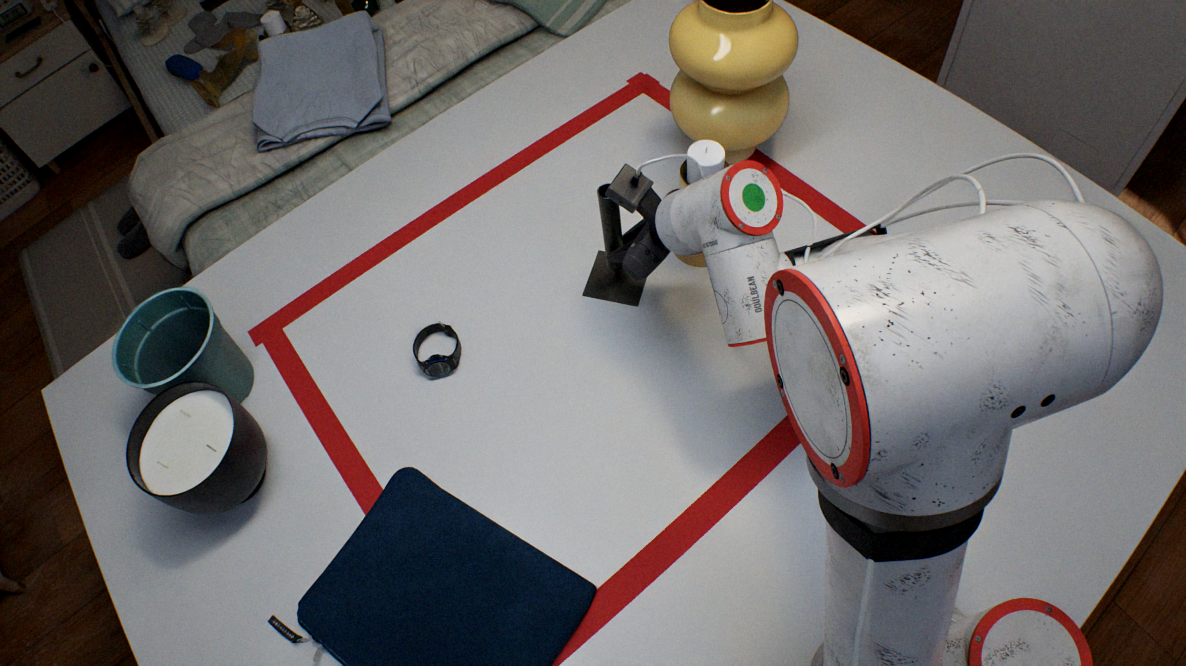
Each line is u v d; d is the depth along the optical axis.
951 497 0.333
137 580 0.886
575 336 1.012
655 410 0.937
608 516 0.869
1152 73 1.423
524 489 0.900
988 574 0.770
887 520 0.352
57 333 2.091
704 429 0.915
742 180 0.698
